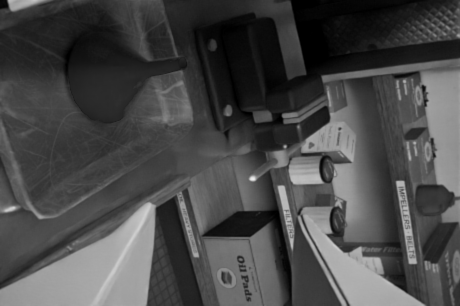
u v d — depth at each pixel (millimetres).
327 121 1007
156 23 835
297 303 157
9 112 665
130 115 820
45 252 682
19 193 649
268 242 2139
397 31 1929
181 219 2108
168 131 856
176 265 2234
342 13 1949
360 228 2150
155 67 719
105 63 730
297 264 161
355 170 2091
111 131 790
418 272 1706
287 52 1172
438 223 1947
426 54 1626
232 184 2339
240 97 986
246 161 2313
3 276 637
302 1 2034
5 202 655
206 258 2178
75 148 740
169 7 900
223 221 2269
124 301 130
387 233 2101
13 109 669
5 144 617
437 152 1920
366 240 2152
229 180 2325
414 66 1536
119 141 801
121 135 805
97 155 768
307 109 951
